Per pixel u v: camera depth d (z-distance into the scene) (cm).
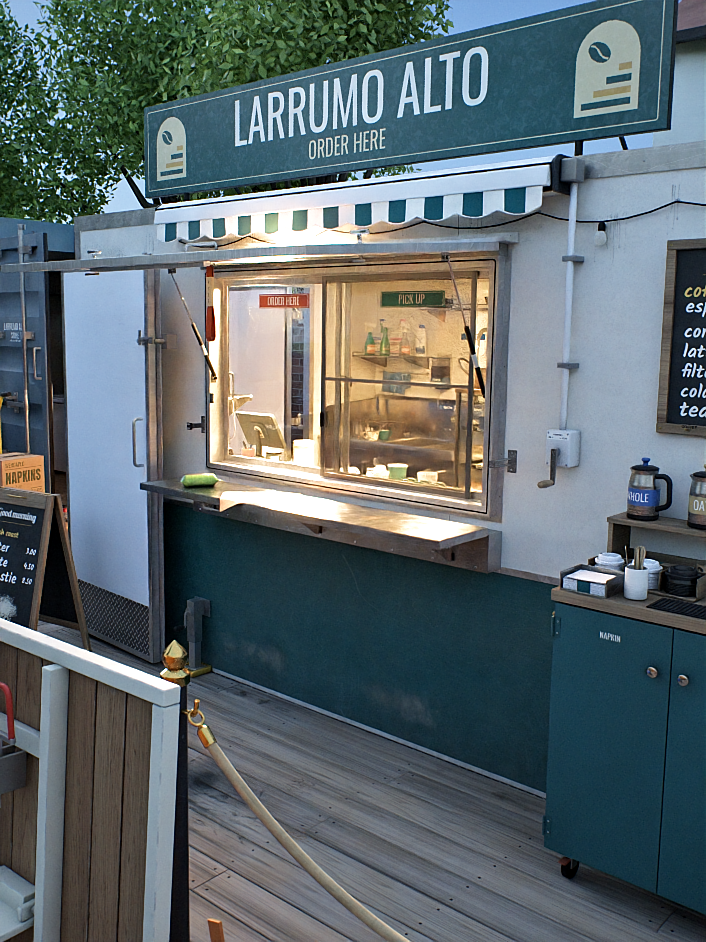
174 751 130.5
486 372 321.3
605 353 296.6
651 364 286.9
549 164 294.3
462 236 327.1
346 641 383.4
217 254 264.9
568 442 299.9
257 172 396.8
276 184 1156.3
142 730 133.0
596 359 298.8
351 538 363.9
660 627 244.9
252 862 285.1
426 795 328.0
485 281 599.2
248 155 399.4
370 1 1104.2
